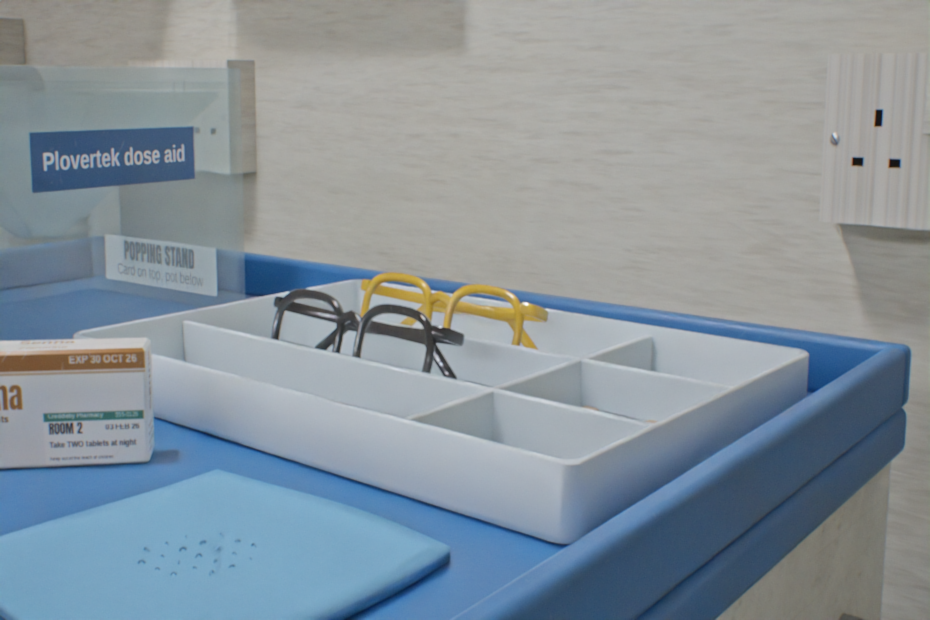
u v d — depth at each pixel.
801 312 0.757
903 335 0.718
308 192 1.027
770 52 0.750
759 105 0.758
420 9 0.924
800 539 0.479
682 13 0.785
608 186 0.836
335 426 0.484
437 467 0.449
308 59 1.007
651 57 0.803
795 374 0.565
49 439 0.496
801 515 0.477
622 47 0.816
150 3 1.131
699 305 0.803
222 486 0.460
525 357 0.603
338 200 1.005
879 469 0.569
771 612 0.475
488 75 0.890
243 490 0.455
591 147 0.841
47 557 0.388
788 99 0.746
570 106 0.848
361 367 0.575
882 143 0.680
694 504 0.385
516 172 0.885
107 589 0.366
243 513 0.431
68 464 0.499
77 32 1.210
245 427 0.523
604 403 0.574
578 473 0.411
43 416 0.494
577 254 0.860
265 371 0.624
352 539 0.407
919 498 0.724
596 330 0.661
